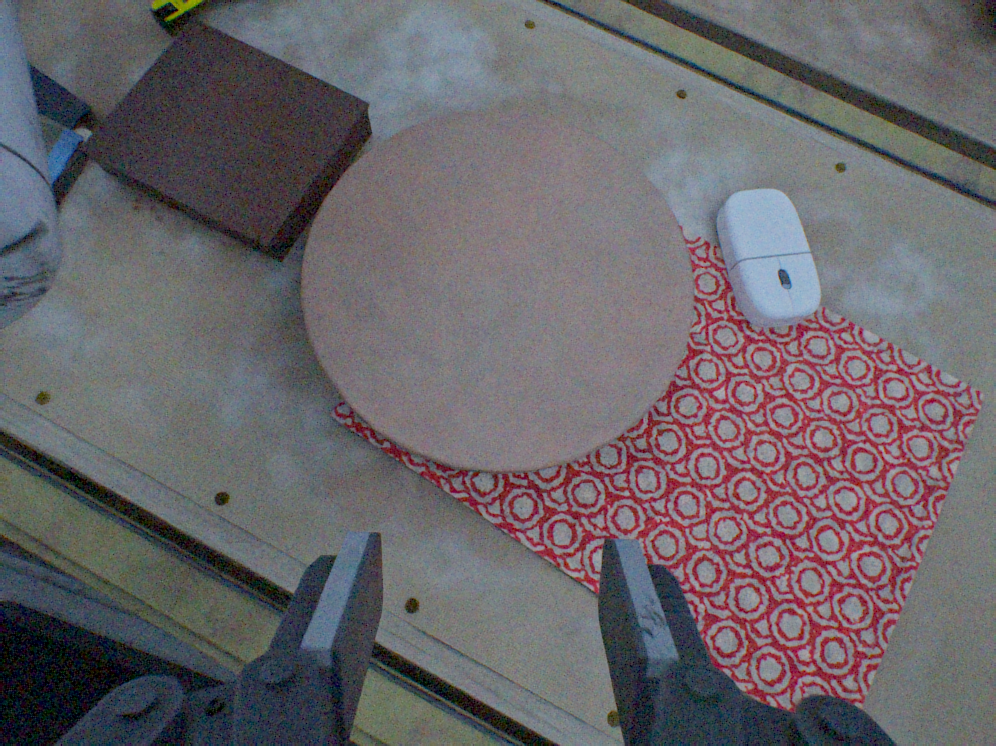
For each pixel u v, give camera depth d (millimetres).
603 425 370
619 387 378
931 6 640
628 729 111
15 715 874
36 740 866
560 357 381
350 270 390
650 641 108
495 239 402
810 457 450
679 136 529
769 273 464
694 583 420
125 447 430
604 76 543
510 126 427
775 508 438
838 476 447
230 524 421
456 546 423
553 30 554
